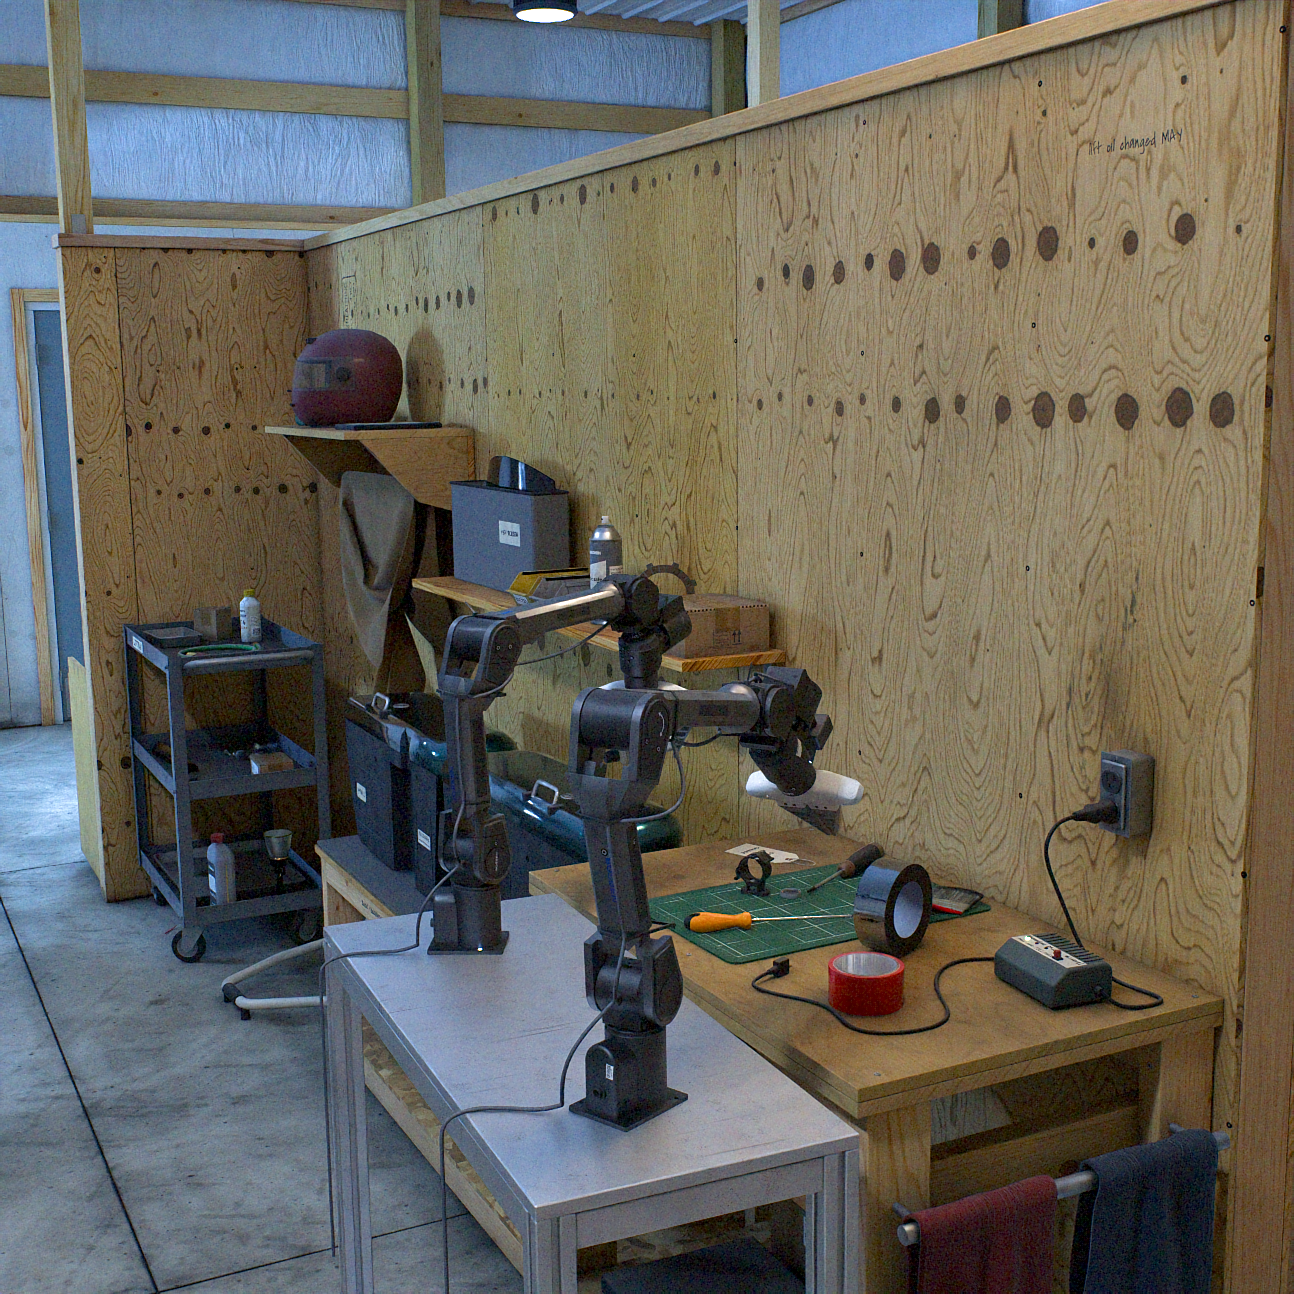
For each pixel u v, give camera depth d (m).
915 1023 1.976
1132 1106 2.067
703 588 3.155
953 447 2.433
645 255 3.250
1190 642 2.045
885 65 8.326
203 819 5.459
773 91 6.065
